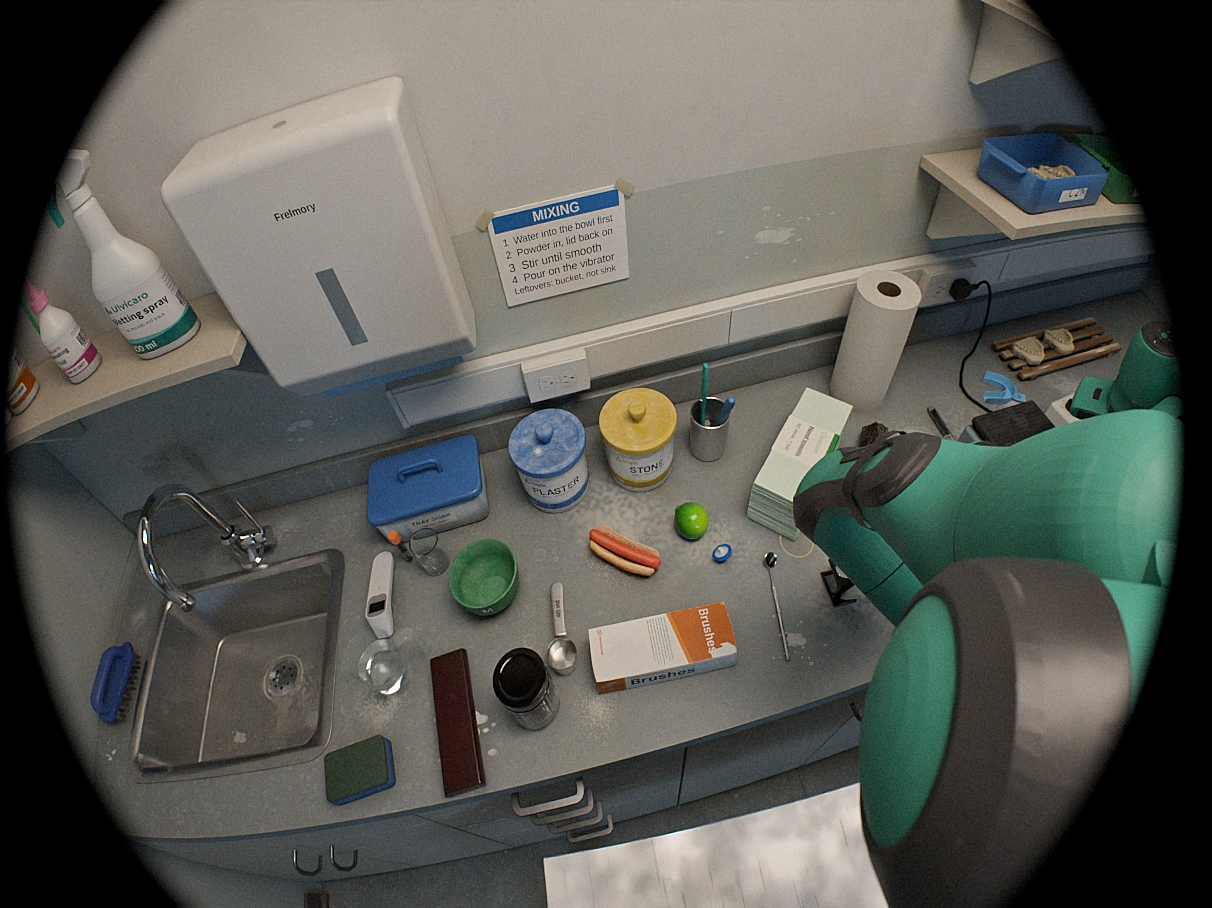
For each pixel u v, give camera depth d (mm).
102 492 924
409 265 631
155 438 871
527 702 645
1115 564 152
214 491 980
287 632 1030
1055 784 89
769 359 1038
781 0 612
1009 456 229
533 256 798
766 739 904
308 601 1012
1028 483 198
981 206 706
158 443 880
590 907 597
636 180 751
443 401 925
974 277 979
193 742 880
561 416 924
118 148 550
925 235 921
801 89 699
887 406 1004
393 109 519
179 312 622
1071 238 956
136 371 625
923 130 772
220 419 878
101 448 853
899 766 122
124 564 972
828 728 990
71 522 851
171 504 973
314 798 696
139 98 520
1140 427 159
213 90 546
